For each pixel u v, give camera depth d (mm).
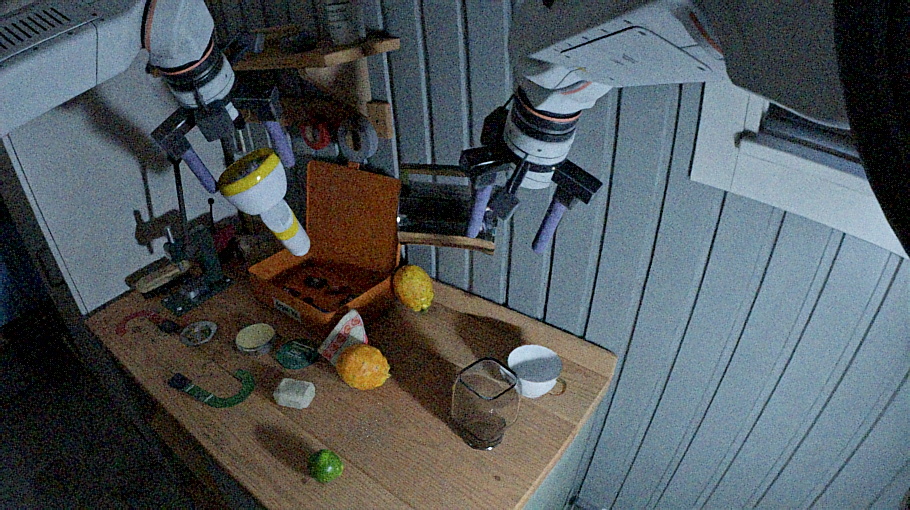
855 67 61
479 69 710
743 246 534
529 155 425
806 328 503
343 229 1121
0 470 2117
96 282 1309
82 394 2448
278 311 1130
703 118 489
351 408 876
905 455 427
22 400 2499
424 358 941
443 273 1039
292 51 781
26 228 1395
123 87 1129
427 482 731
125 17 327
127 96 1147
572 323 846
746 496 693
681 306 657
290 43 774
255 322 1129
